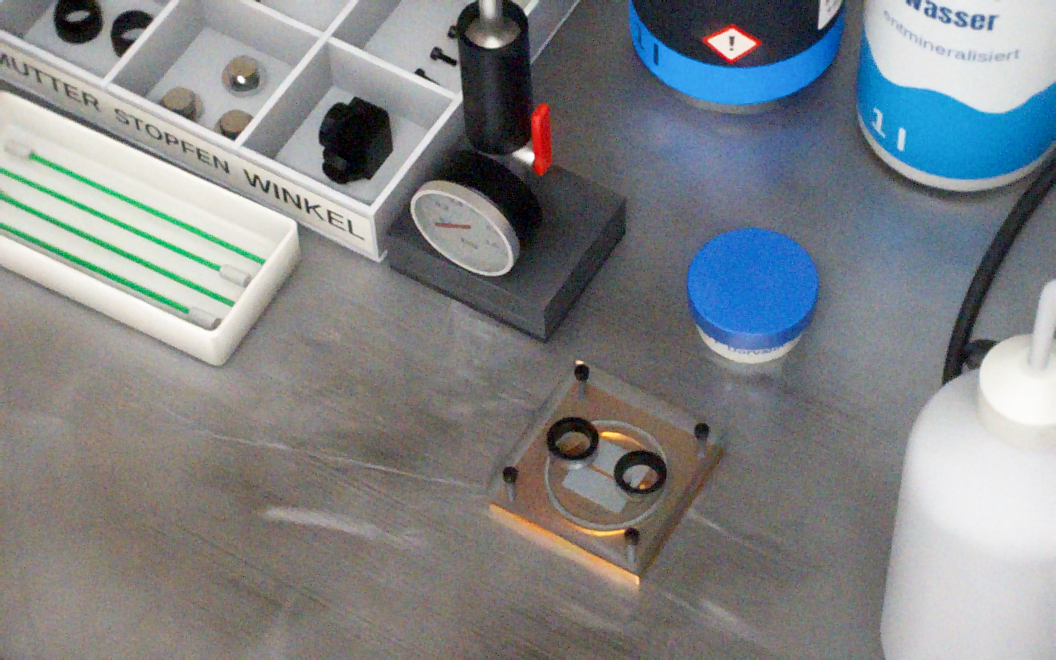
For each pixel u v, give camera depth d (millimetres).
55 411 1062
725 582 1011
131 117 1113
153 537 1030
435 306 1082
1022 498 867
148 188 1115
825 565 1013
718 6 1069
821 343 1066
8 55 1131
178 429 1056
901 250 1088
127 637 1008
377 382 1064
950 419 882
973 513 873
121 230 1105
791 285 1053
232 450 1050
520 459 1037
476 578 1016
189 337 1061
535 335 1069
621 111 1131
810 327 1070
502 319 1073
